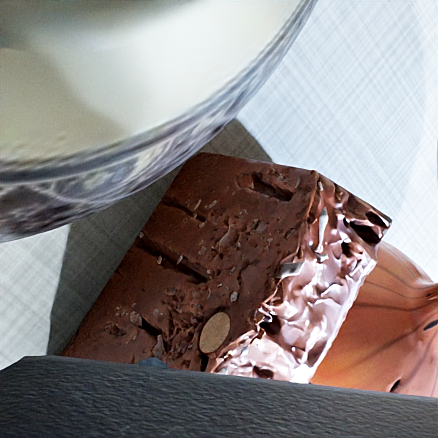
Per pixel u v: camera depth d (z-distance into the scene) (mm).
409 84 294
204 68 96
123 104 91
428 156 308
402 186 304
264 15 98
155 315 225
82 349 239
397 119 295
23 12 77
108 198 112
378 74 285
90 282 245
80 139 92
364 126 287
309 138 276
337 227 210
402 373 228
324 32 268
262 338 200
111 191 109
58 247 237
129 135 97
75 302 244
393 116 293
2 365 237
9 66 80
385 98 289
